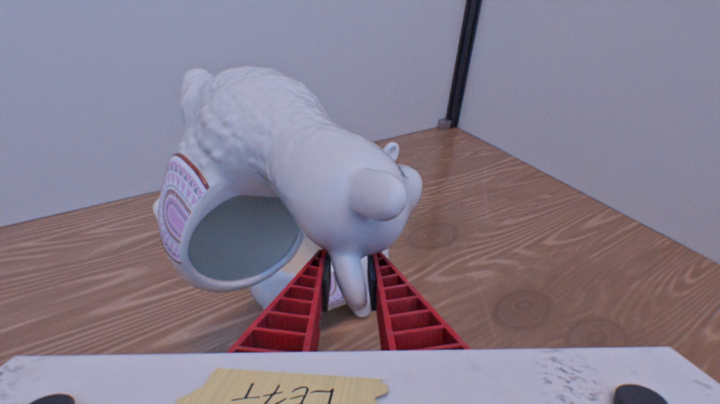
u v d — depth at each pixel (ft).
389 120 2.586
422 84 2.587
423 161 2.422
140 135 1.847
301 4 1.945
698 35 1.647
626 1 1.822
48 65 1.553
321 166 0.478
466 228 1.906
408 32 2.342
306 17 1.988
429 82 2.610
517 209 2.060
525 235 1.887
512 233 1.894
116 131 1.787
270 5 1.873
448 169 2.359
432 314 0.402
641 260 1.786
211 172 0.658
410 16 2.297
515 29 2.303
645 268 1.744
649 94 1.843
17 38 1.470
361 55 2.252
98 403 0.185
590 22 1.969
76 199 1.835
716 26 1.594
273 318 0.403
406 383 0.199
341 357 0.219
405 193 0.414
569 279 1.662
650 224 1.984
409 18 2.300
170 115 1.874
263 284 1.234
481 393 0.192
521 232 1.904
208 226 0.919
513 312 1.502
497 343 1.385
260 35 1.914
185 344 1.315
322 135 0.520
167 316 1.401
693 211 1.821
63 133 1.686
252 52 1.932
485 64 2.533
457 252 1.761
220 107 0.631
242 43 1.888
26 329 1.328
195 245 0.897
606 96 1.997
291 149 0.529
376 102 2.463
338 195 0.464
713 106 1.667
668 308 1.561
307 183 0.481
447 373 0.206
